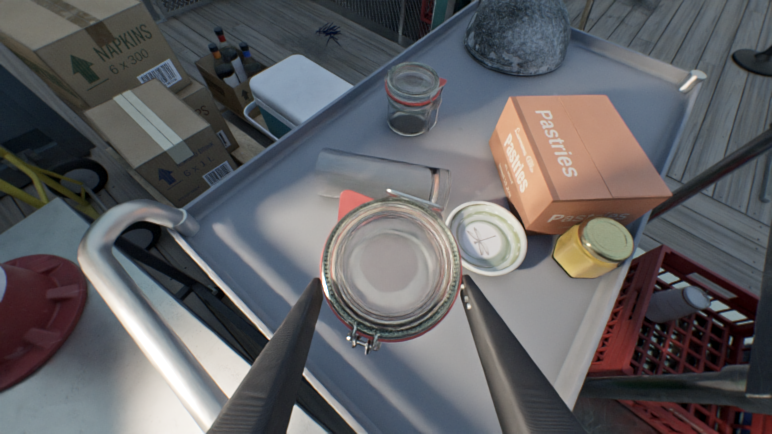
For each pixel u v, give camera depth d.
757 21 2.400
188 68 1.868
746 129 1.734
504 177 0.406
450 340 0.309
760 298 0.369
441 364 0.297
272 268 0.343
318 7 2.302
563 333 0.316
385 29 2.165
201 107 1.115
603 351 0.856
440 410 0.277
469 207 0.372
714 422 0.782
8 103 1.173
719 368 0.838
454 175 0.421
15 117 1.212
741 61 2.052
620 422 0.782
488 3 0.534
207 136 0.820
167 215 0.319
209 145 0.841
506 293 0.336
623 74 0.557
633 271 0.984
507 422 0.100
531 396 0.097
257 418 0.093
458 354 0.302
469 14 0.647
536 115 0.366
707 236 1.356
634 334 0.736
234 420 0.093
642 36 2.228
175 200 0.860
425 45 0.577
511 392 0.099
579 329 0.318
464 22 0.636
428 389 0.286
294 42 2.049
